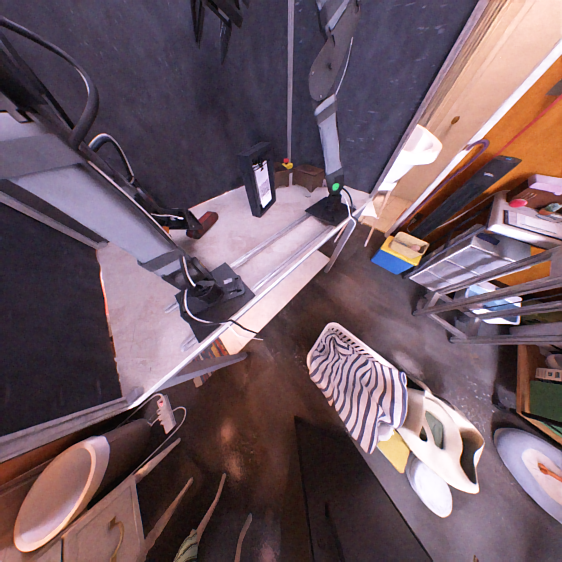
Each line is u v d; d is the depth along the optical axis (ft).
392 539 1.151
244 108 1.971
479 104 4.477
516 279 3.831
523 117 2.538
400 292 4.239
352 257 5.124
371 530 1.174
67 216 1.466
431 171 6.087
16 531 1.605
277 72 1.997
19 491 1.800
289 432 2.624
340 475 1.642
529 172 2.805
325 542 1.020
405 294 4.196
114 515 1.487
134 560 1.409
